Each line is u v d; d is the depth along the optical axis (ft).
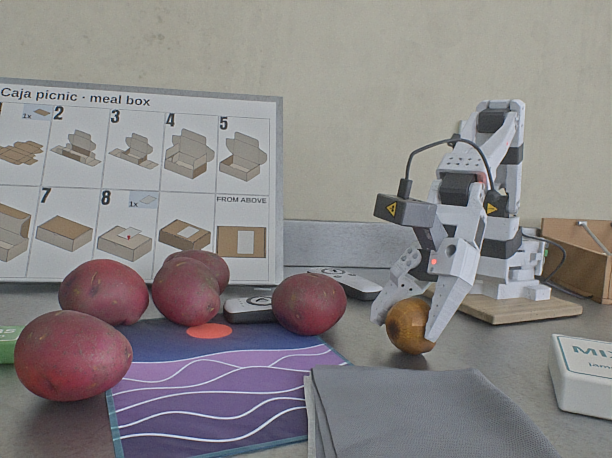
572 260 2.845
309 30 2.998
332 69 3.042
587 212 3.341
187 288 1.887
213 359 1.682
